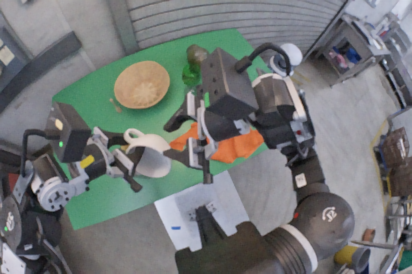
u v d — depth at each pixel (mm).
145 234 1148
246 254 150
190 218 794
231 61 158
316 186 226
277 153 1469
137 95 699
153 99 703
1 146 526
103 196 560
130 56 764
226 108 150
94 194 556
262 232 1245
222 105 145
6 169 709
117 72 728
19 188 91
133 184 226
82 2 405
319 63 1967
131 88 702
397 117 1669
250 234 199
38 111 758
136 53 773
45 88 667
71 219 502
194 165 225
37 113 763
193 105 270
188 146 235
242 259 143
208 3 714
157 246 1128
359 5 908
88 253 994
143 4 568
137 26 677
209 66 158
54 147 129
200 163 231
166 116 686
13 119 593
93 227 1089
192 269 156
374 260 1115
